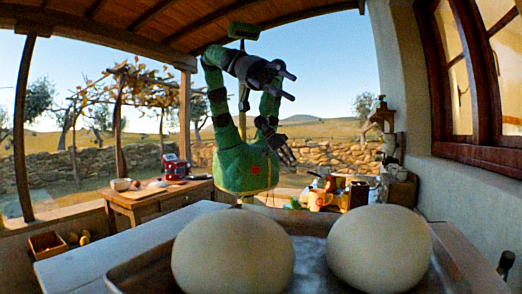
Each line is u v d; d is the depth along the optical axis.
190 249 0.121
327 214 0.240
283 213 0.264
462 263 0.108
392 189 0.780
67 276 0.110
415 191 0.794
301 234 0.228
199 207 0.332
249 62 0.460
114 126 2.941
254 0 1.820
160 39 2.342
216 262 0.112
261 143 1.272
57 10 1.044
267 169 1.212
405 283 0.097
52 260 0.121
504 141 0.324
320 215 0.244
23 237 0.825
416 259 0.100
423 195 0.686
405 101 0.976
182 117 2.840
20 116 0.898
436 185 0.565
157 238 0.215
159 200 1.578
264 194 2.316
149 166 7.911
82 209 1.469
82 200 3.417
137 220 1.404
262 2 1.837
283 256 0.129
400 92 1.056
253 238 0.128
